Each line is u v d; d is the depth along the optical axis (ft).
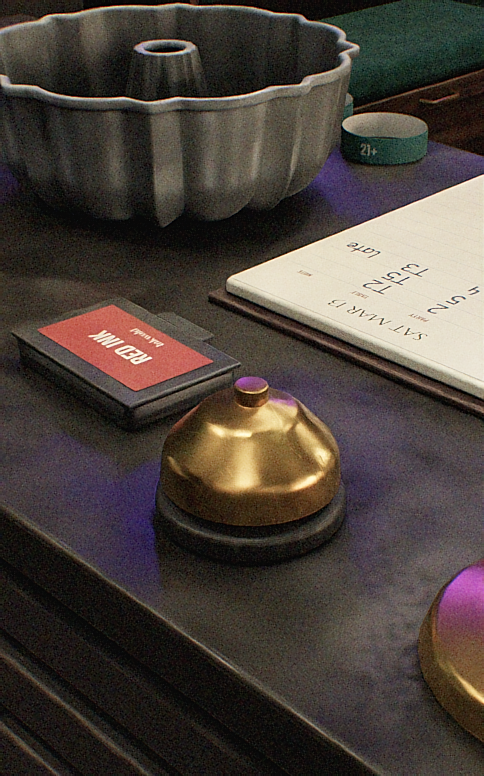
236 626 1.789
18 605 2.186
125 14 3.429
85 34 3.383
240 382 1.928
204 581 1.873
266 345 2.505
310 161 2.990
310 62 3.291
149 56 3.025
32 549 2.003
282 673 1.708
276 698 1.672
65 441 2.199
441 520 2.008
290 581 1.875
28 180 3.025
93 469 2.125
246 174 2.857
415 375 2.370
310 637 1.770
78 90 3.416
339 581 1.876
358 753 1.589
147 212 2.883
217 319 2.599
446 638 1.682
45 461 2.145
